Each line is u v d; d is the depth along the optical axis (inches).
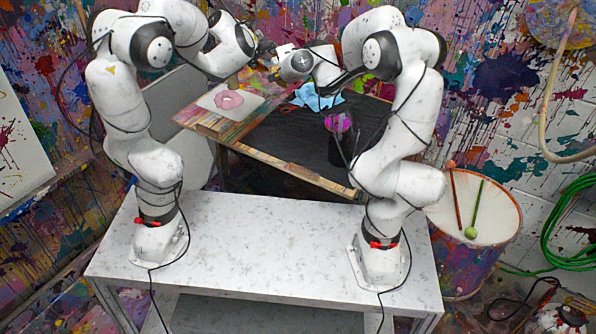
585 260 73.03
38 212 67.31
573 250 73.04
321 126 64.11
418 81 34.19
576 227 69.96
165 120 84.25
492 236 58.22
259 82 72.70
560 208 64.77
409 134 36.43
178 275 47.08
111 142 39.27
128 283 47.31
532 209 72.32
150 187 41.94
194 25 38.02
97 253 48.92
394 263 45.80
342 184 54.81
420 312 45.50
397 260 46.08
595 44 52.68
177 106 86.31
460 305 76.39
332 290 46.32
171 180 40.64
